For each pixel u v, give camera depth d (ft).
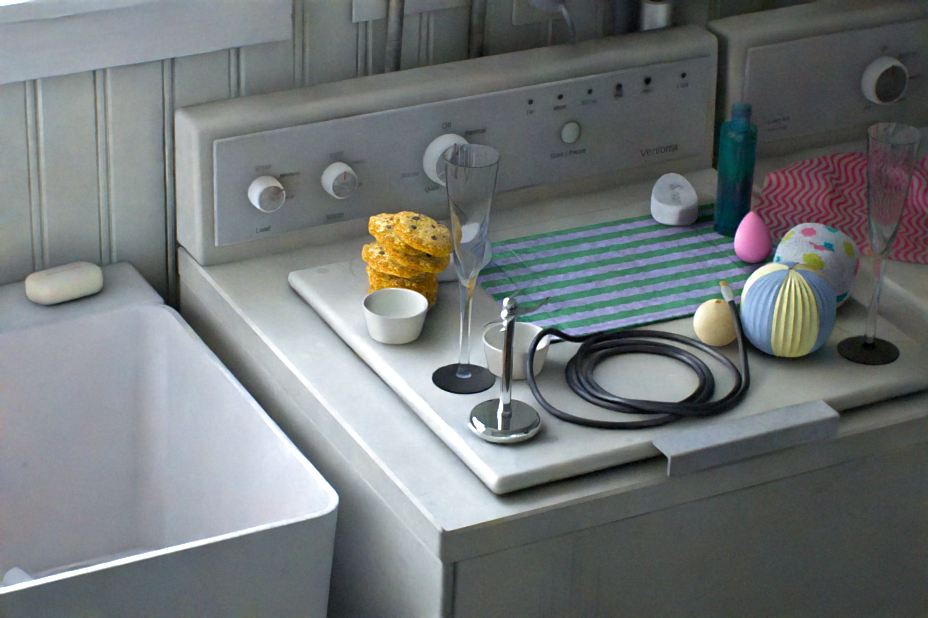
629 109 10.170
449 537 8.020
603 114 10.121
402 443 8.480
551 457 8.278
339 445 8.648
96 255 9.802
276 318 9.225
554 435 8.403
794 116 10.583
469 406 8.552
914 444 8.827
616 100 10.121
